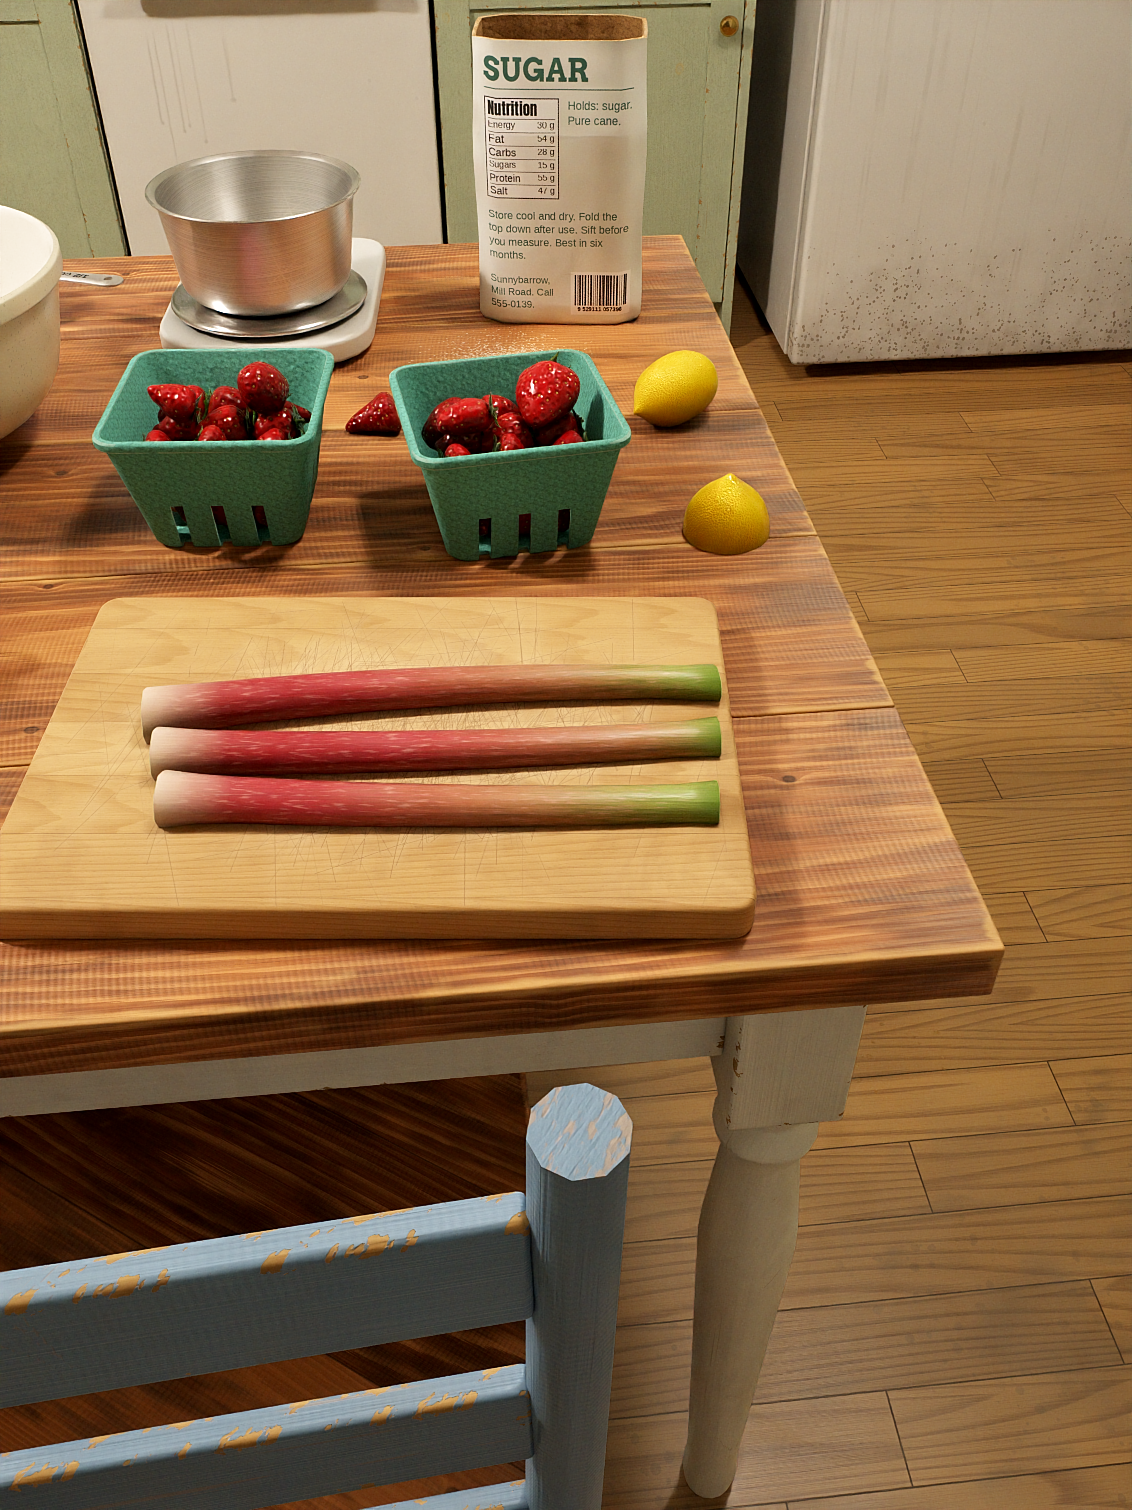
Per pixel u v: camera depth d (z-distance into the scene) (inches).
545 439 34.30
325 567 34.18
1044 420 103.21
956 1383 48.54
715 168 102.56
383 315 45.68
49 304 36.19
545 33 42.40
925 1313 50.48
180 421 34.02
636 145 41.57
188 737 26.75
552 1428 18.72
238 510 33.83
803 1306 50.69
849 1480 46.08
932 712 76.94
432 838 25.66
